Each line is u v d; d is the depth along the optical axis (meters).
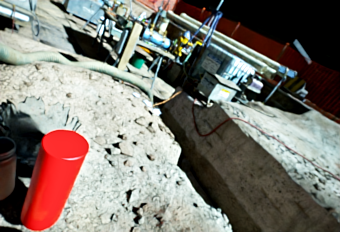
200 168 1.497
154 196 0.463
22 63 0.582
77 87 0.667
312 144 1.988
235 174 1.308
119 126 0.626
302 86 4.887
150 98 1.076
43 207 0.258
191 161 1.562
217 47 4.603
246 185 1.235
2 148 0.278
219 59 4.496
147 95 1.057
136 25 0.895
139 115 0.715
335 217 0.922
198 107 1.693
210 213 0.485
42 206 0.257
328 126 3.139
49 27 3.992
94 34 5.407
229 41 7.253
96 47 4.511
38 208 0.258
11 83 0.544
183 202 0.473
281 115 3.135
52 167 0.225
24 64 0.591
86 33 5.042
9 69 0.557
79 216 0.362
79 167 0.250
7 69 0.554
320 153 1.858
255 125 1.450
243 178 1.262
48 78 0.611
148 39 3.102
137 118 0.687
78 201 0.385
